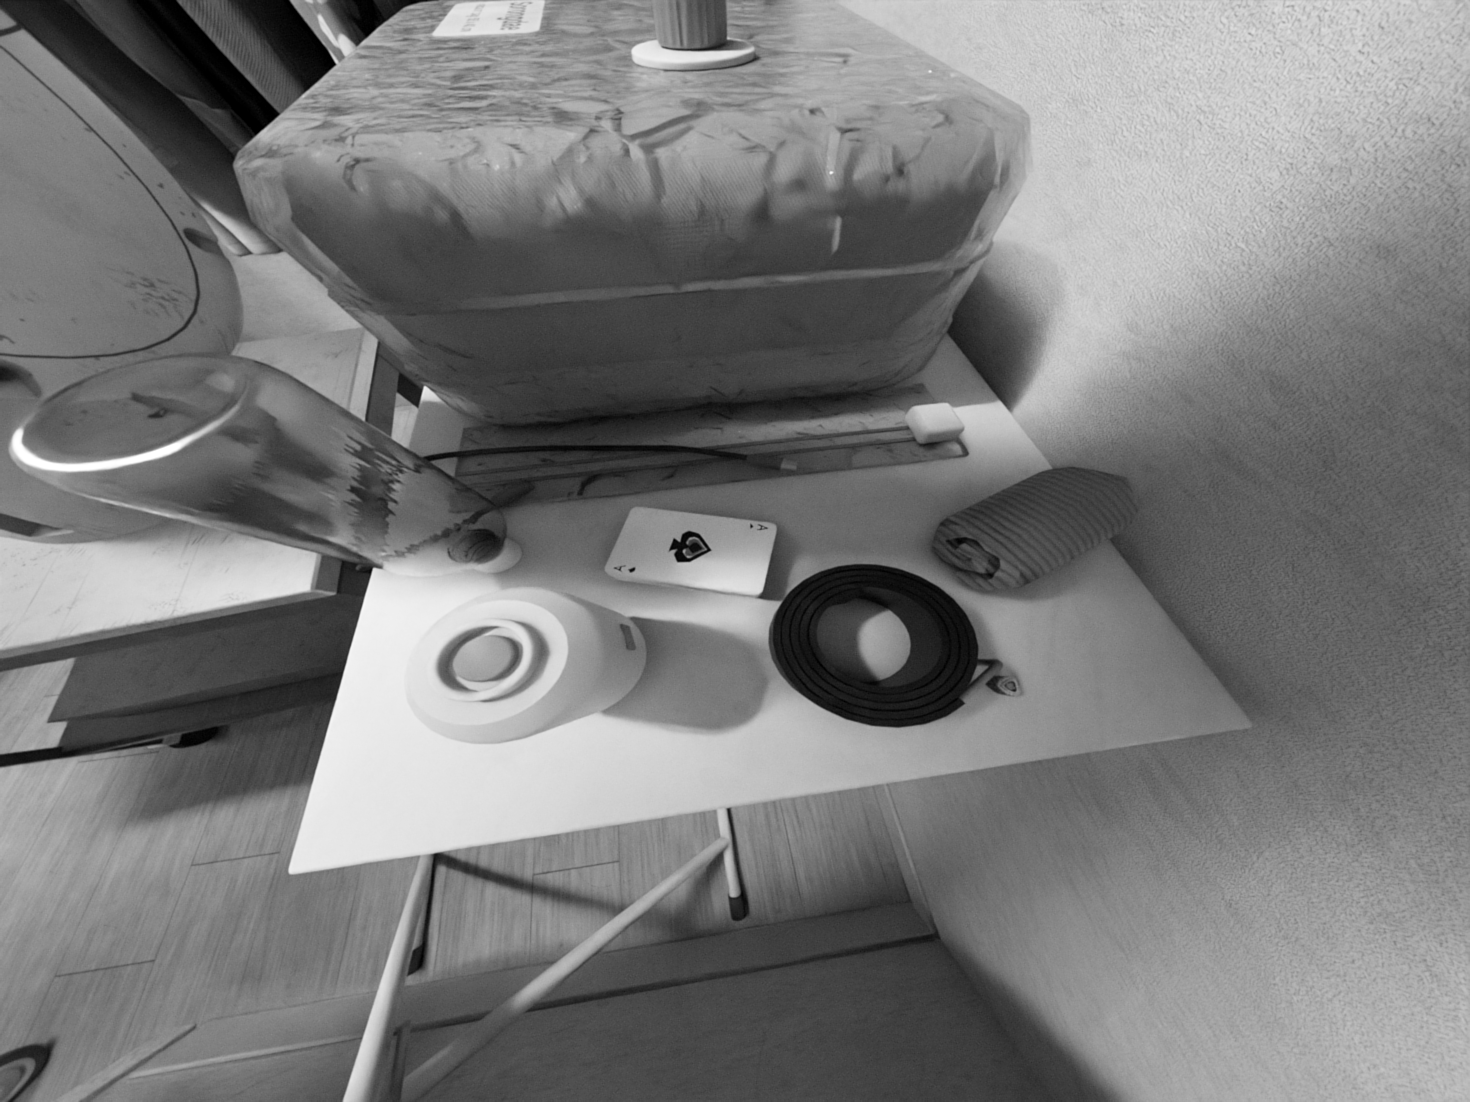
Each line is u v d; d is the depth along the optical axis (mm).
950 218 163
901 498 226
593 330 190
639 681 178
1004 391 277
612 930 531
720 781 158
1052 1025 381
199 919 730
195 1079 565
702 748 164
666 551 193
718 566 189
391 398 365
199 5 379
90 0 366
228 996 680
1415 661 131
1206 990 224
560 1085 488
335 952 705
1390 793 142
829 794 815
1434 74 108
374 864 767
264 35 396
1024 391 261
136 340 128
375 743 167
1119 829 259
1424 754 133
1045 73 207
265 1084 543
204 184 514
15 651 222
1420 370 119
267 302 1009
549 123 141
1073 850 305
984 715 169
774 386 252
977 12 237
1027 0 208
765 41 198
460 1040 388
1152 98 167
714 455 232
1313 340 138
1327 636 150
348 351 343
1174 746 214
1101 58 181
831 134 142
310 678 733
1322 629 150
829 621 191
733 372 228
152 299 130
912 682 148
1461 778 127
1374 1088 163
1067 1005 352
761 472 237
